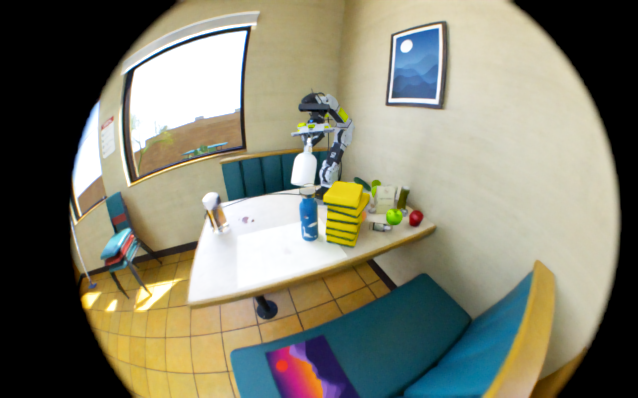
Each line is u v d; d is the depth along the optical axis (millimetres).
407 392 342
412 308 699
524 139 317
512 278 448
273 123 1281
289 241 634
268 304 1022
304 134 603
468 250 660
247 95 1018
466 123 521
